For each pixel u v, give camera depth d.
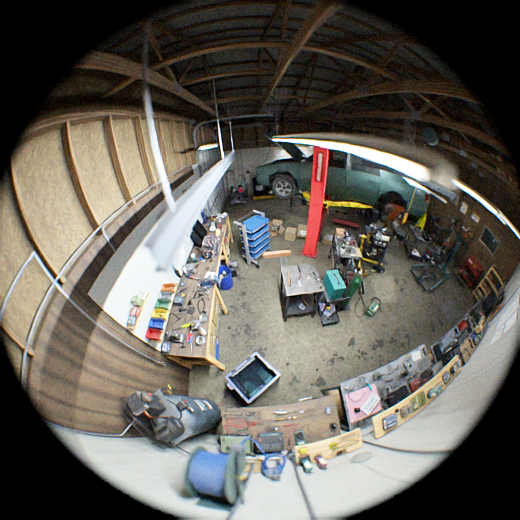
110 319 0.970
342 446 0.531
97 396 0.481
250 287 3.562
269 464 0.545
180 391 1.710
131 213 1.400
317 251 4.314
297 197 7.442
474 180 1.651
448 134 0.992
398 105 2.424
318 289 2.315
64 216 0.588
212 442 1.028
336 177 3.194
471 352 0.563
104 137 0.813
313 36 0.762
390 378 1.175
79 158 0.598
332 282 2.360
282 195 4.164
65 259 0.622
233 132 5.798
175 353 1.619
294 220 5.697
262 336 2.696
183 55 0.447
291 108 4.562
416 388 0.917
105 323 0.898
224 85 2.798
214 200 5.281
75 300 0.628
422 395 0.600
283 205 6.753
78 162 0.603
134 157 1.417
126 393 0.807
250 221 3.708
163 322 1.561
